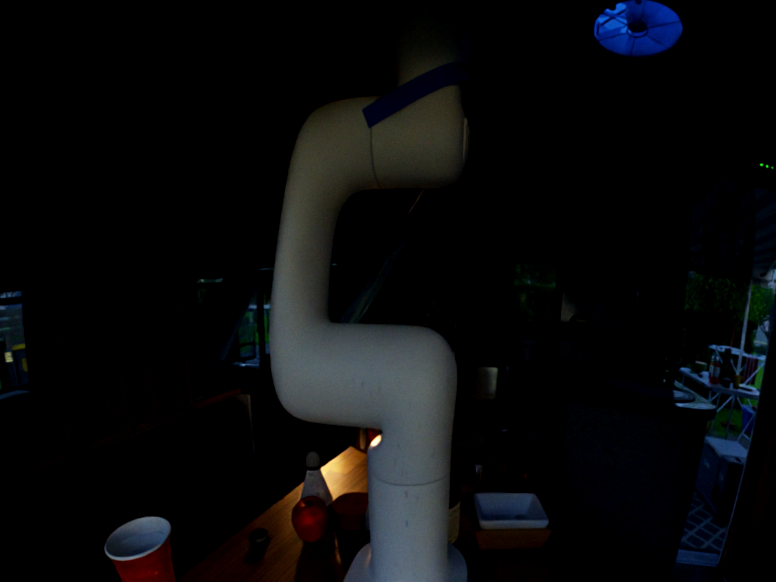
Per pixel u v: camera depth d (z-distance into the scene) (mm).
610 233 1425
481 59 1096
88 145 454
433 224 527
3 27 634
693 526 2346
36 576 459
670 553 1400
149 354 633
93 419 617
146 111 498
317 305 319
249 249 1573
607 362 1839
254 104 1711
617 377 1655
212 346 2281
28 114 353
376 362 293
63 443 495
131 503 673
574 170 1373
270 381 1477
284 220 292
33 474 489
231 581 457
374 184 327
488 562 551
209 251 1346
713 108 1091
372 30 950
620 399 1291
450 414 322
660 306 1738
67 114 380
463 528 632
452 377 314
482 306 1983
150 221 627
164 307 669
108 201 487
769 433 1593
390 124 284
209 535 912
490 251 1897
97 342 560
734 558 1778
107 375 569
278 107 1797
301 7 892
